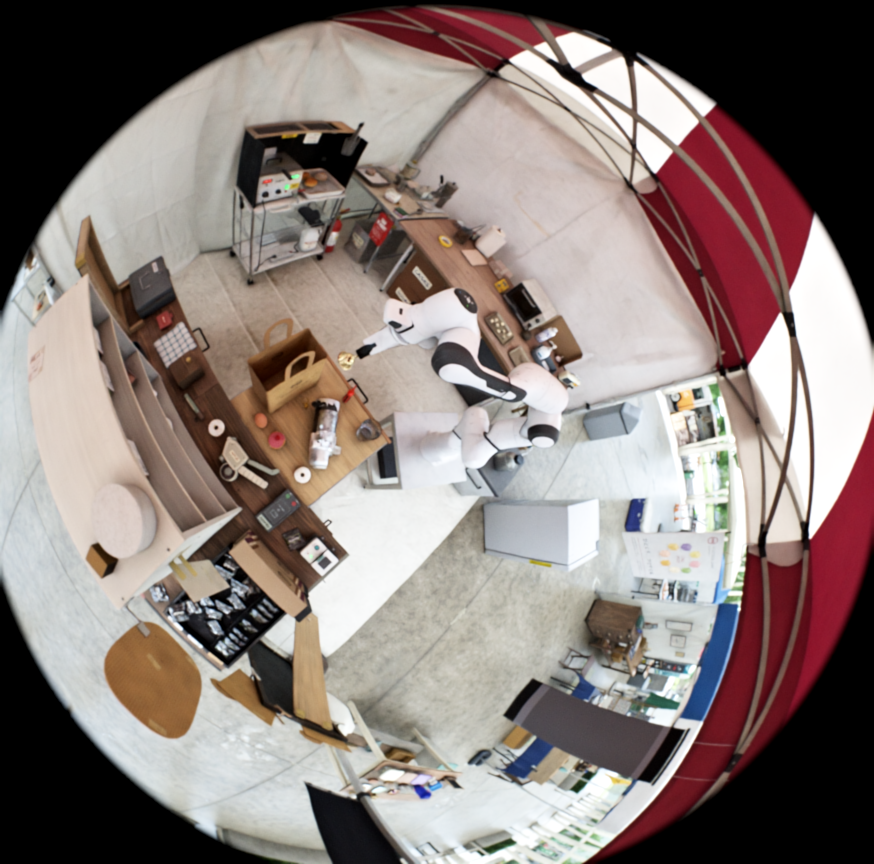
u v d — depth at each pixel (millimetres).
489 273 1779
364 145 835
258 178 682
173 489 353
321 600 1496
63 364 125
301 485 917
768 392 687
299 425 942
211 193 780
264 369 797
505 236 1740
